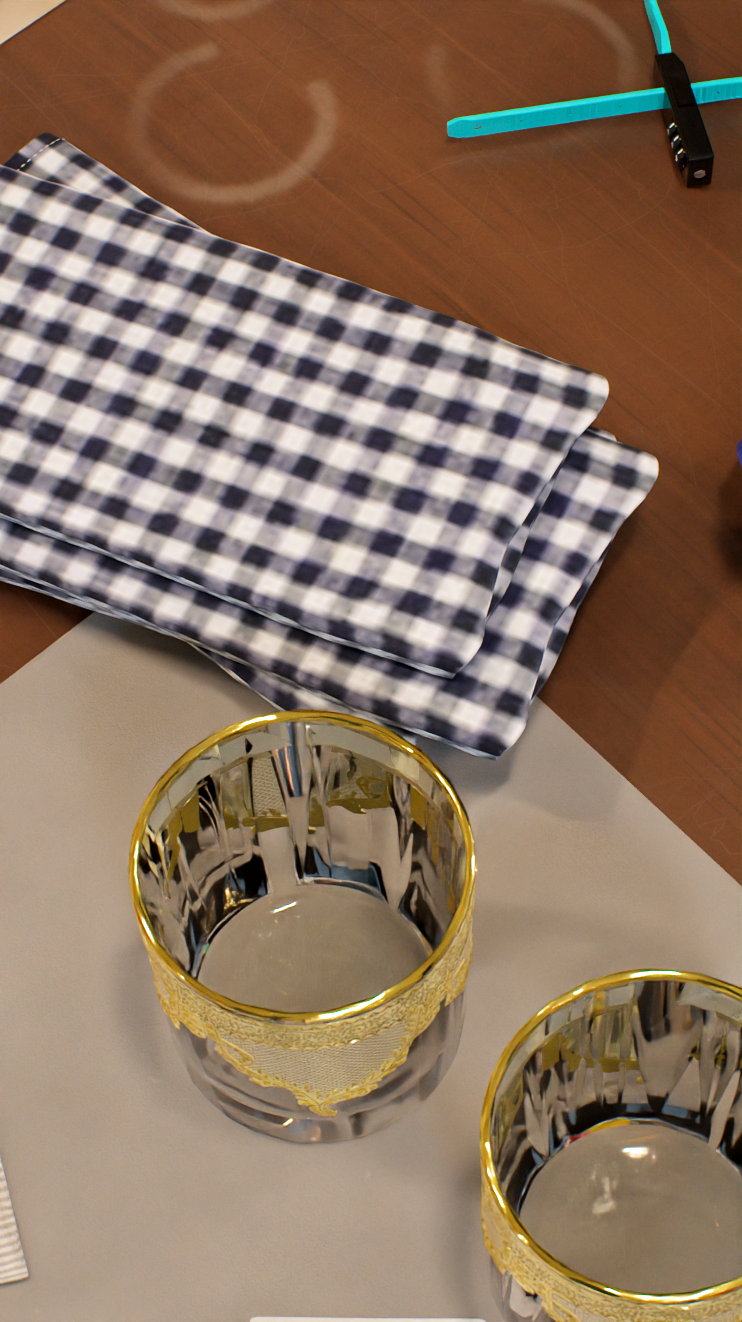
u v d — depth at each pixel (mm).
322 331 852
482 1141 676
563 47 960
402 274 917
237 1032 707
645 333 904
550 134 942
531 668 805
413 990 700
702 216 925
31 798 828
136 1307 756
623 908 807
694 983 695
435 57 959
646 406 891
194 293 861
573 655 851
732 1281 658
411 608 802
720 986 693
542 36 962
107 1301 757
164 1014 796
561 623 817
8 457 834
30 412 842
